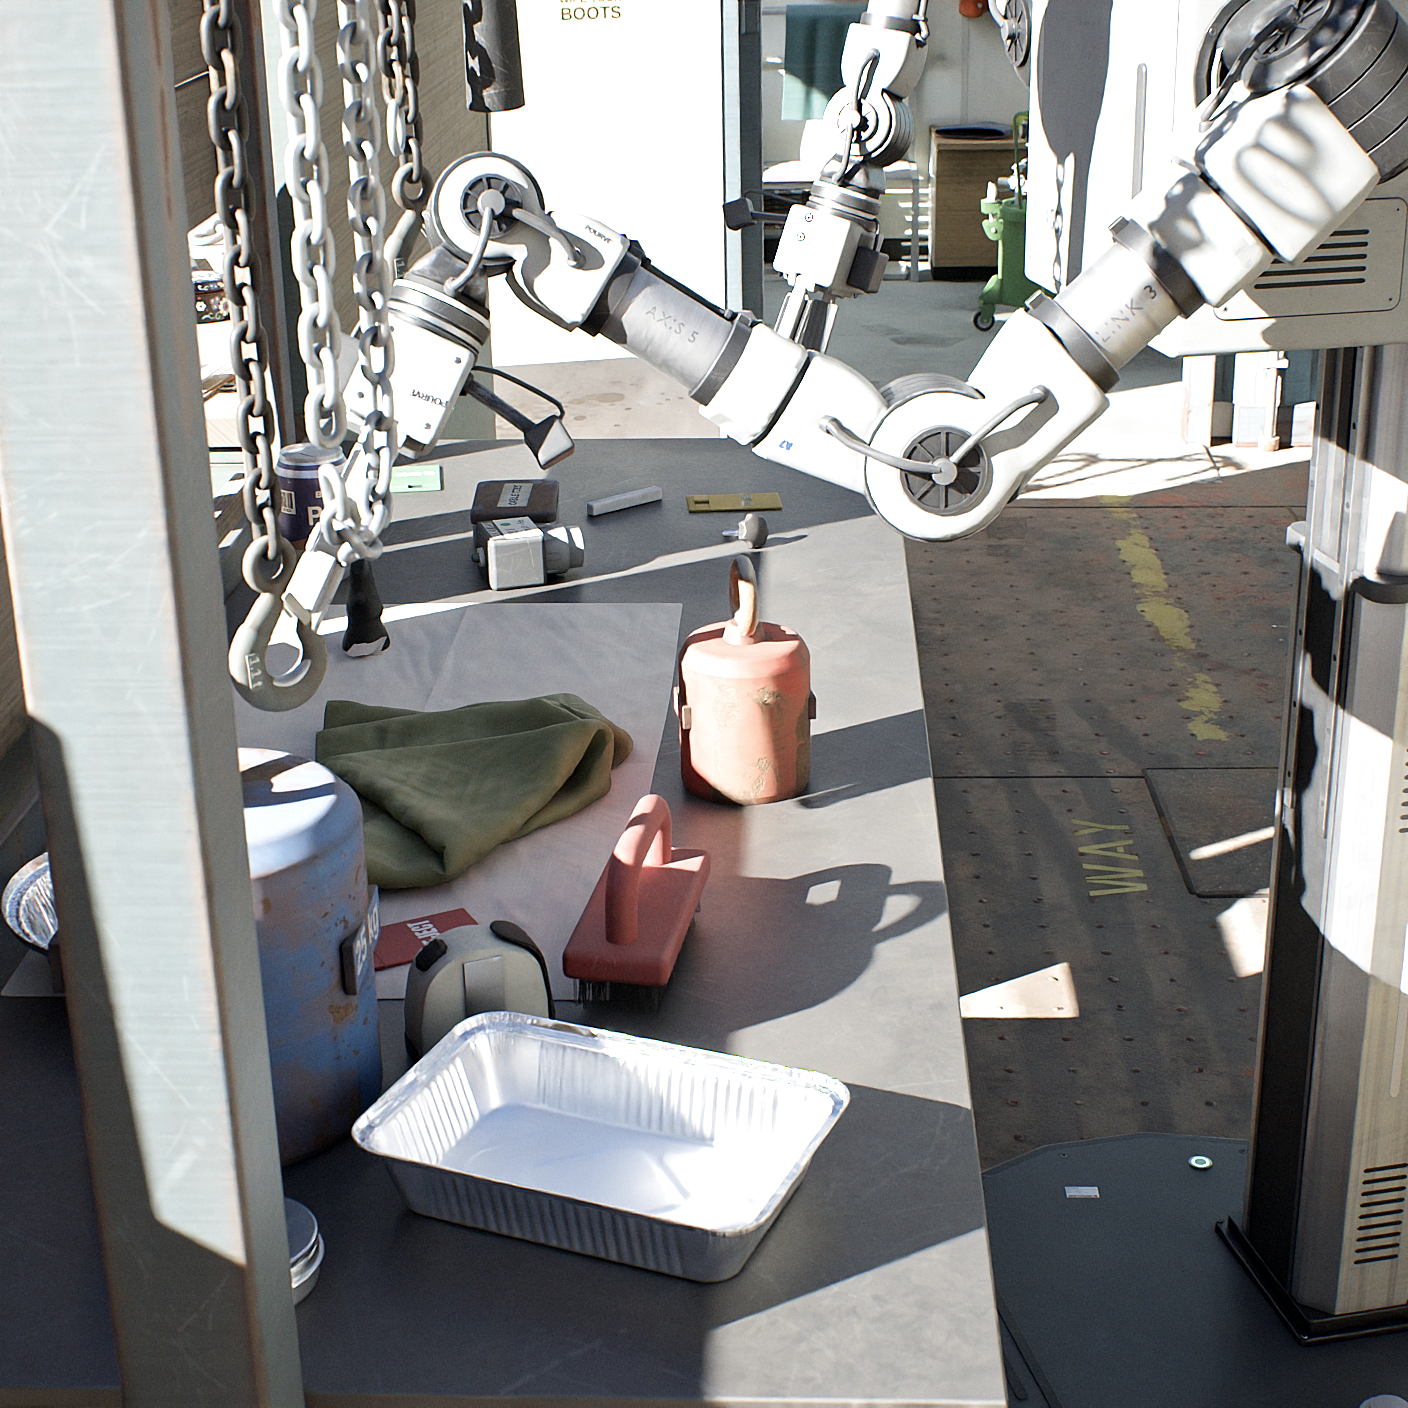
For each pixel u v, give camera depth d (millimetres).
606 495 2279
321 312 998
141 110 748
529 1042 1208
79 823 828
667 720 1719
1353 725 1740
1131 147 1536
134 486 781
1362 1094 1838
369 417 1139
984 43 7482
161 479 781
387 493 1139
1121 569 4660
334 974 1150
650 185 5183
